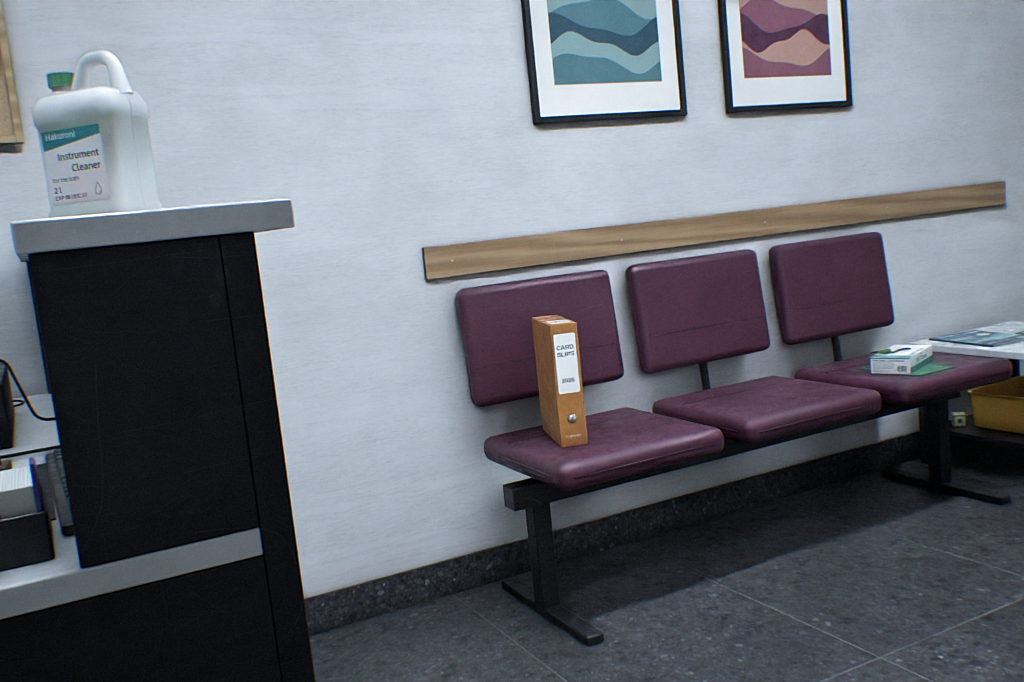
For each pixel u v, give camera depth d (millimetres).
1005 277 3708
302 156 2443
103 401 907
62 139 1305
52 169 1318
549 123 2760
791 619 2330
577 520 2894
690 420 2683
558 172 2784
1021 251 3741
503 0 2668
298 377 2477
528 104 2725
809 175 3220
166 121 2290
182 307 933
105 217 888
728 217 3060
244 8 2355
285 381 2462
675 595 2542
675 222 2968
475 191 2668
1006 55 3626
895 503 3079
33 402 2052
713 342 2949
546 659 2254
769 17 3088
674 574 2685
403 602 2641
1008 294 3723
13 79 2123
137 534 929
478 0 2634
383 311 2570
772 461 3231
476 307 2605
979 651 2081
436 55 2589
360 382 2554
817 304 3142
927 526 2849
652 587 2610
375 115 2523
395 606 2631
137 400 920
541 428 2629
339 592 2555
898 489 3213
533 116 2725
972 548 2649
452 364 2672
